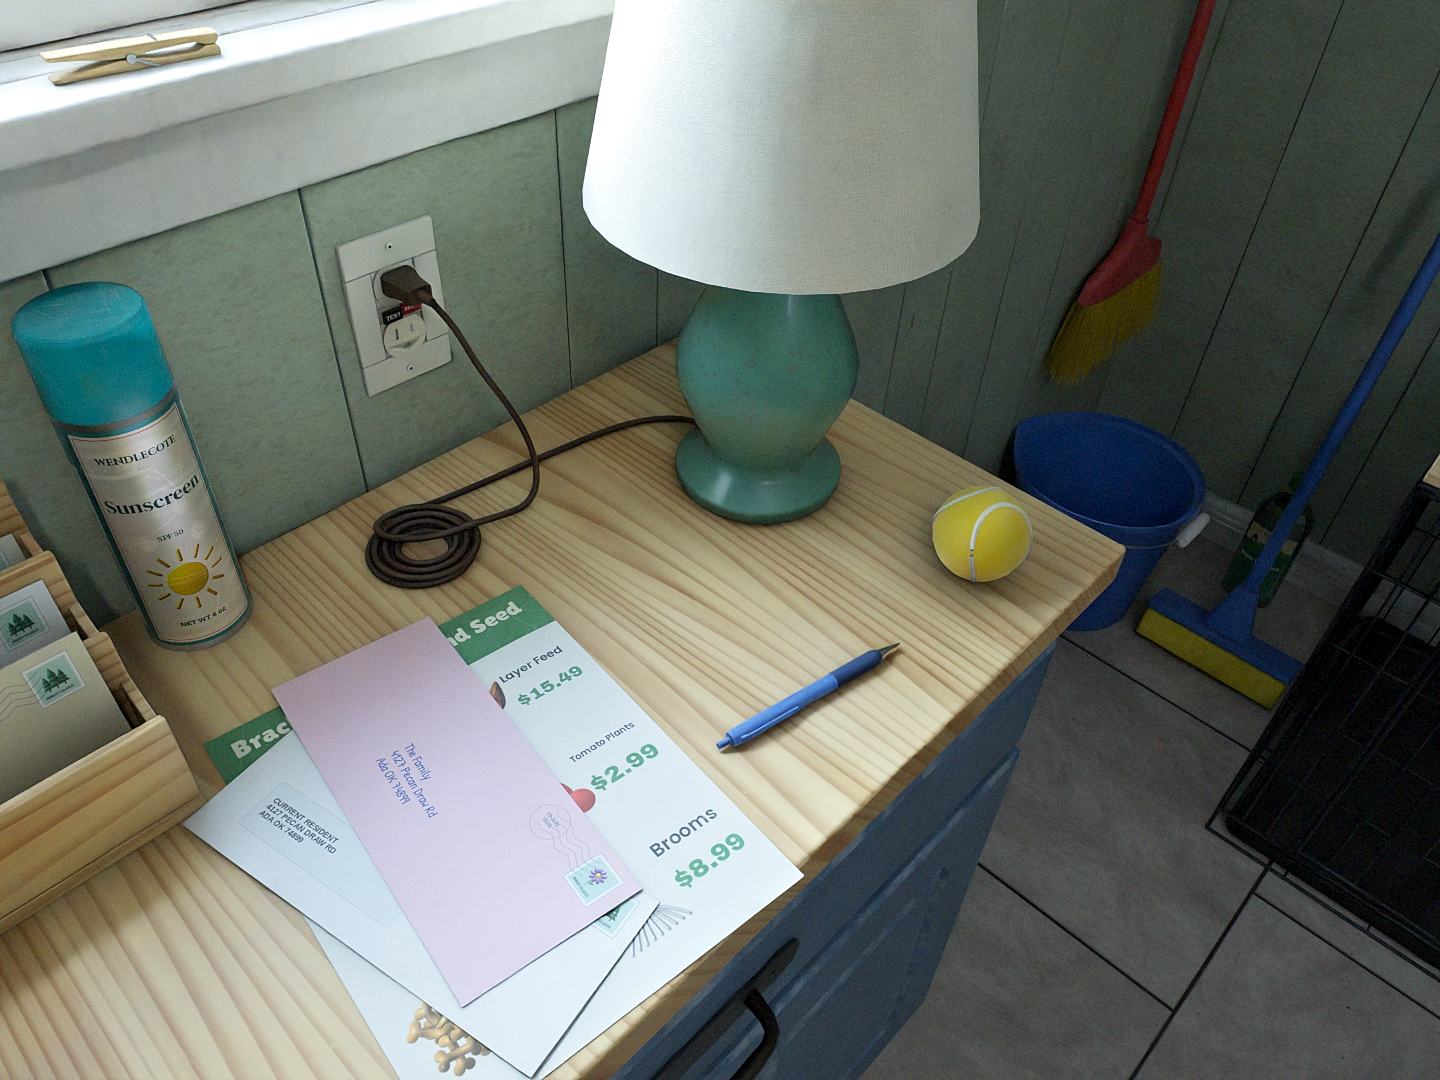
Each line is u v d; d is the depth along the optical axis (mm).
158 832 568
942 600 726
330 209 672
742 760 622
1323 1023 1305
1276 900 1429
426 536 735
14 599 543
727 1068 715
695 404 732
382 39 588
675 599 717
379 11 609
